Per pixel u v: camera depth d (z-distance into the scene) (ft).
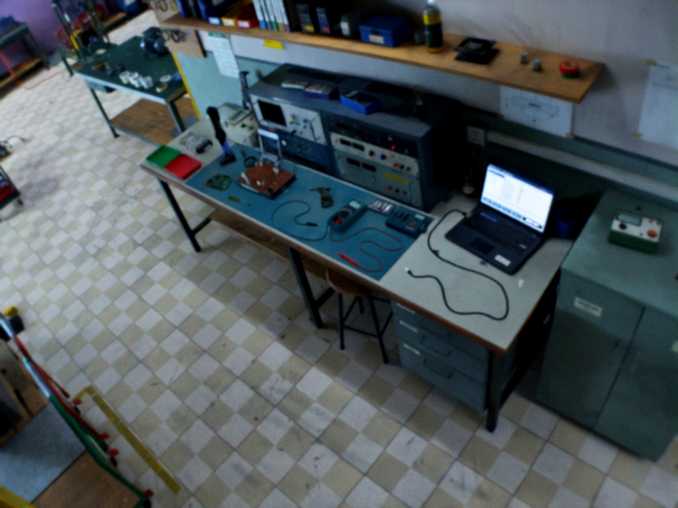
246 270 11.298
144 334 10.665
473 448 7.519
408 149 6.824
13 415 9.020
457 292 6.375
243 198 8.679
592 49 5.140
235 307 10.625
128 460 8.662
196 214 13.103
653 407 5.742
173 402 9.331
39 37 25.432
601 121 5.619
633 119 5.307
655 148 5.323
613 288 5.098
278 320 10.139
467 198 7.486
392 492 7.352
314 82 8.208
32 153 18.214
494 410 7.045
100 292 11.898
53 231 14.188
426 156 6.804
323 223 7.800
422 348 7.180
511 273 6.318
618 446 6.931
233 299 10.792
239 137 9.787
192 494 7.994
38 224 14.656
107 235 13.401
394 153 7.074
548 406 7.662
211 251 11.990
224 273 11.388
